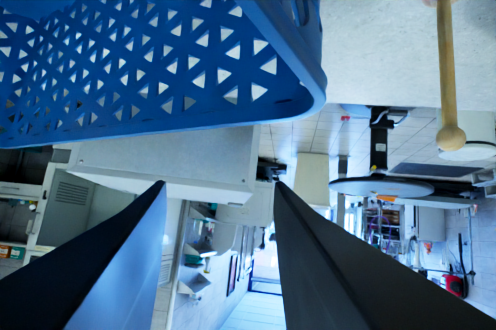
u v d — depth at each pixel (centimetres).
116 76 18.2
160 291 290.6
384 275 6.0
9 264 312.8
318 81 9.0
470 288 438.3
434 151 303.3
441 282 472.6
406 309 5.1
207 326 428.5
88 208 310.7
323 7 21.8
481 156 165.3
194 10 15.8
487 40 23.2
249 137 86.2
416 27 22.7
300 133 293.9
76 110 19.8
